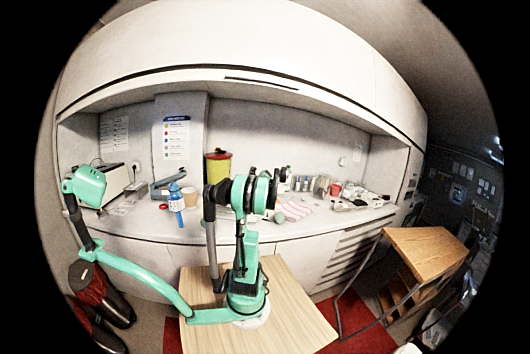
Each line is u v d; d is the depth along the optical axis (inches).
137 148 30.66
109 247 15.76
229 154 34.72
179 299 6.34
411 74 25.99
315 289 41.35
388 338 14.05
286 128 42.47
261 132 40.86
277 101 35.42
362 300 36.34
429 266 11.59
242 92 29.36
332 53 16.70
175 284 23.75
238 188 7.47
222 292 7.92
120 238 16.51
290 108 40.58
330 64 17.46
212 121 35.87
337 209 34.21
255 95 31.45
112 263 4.02
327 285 44.07
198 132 30.29
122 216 18.53
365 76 19.71
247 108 37.33
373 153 53.13
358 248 38.92
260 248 25.75
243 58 14.41
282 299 14.35
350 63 18.05
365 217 32.09
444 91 17.36
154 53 9.77
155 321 19.49
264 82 17.46
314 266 33.93
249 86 25.17
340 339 21.60
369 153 55.45
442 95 20.67
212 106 34.39
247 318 9.26
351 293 41.23
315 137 46.16
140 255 18.96
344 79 19.01
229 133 38.42
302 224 28.03
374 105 22.53
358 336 20.92
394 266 50.29
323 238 30.24
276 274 18.62
